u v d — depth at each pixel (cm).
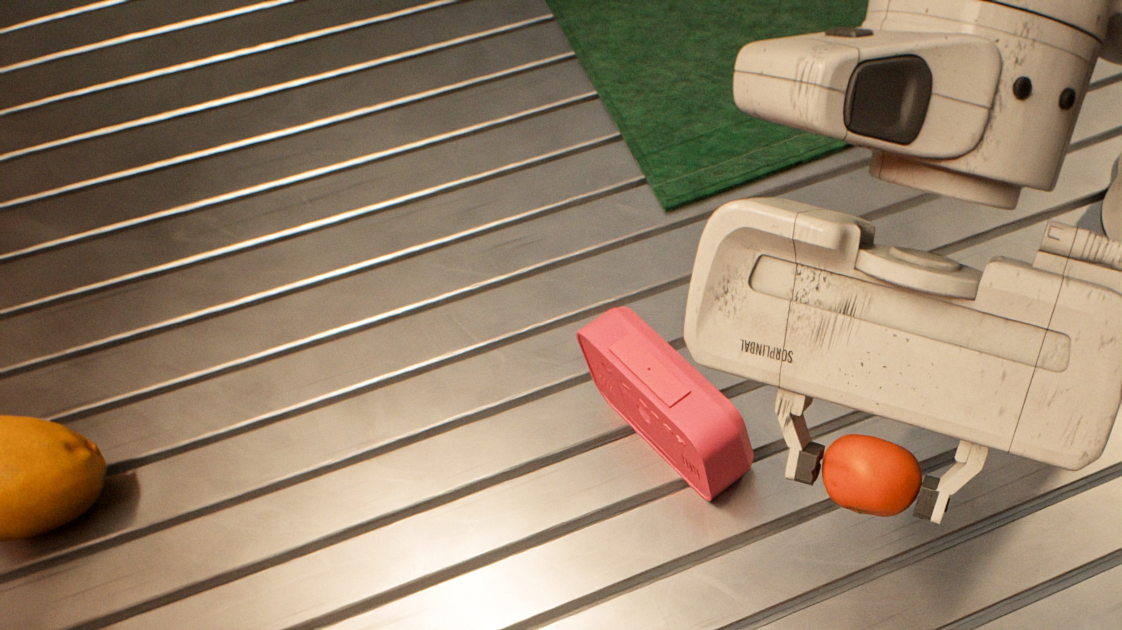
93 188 64.6
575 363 57.4
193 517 53.5
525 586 50.7
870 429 55.2
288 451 54.6
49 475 48.1
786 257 32.1
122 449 54.6
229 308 59.7
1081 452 33.0
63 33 70.9
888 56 23.9
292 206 63.3
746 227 31.2
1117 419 55.6
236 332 58.5
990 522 53.4
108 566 51.2
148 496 53.2
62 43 70.4
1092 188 64.1
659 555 51.5
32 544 51.8
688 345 35.2
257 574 51.0
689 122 66.4
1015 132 26.4
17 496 47.4
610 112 66.9
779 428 55.3
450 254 61.4
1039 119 26.5
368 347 58.0
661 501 53.0
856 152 65.7
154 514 52.7
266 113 67.3
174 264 61.0
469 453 54.5
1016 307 30.9
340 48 70.4
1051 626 49.6
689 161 64.7
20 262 60.9
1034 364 32.0
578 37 70.5
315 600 50.3
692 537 52.0
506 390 56.5
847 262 31.5
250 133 66.3
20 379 56.8
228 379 56.9
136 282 61.0
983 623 49.9
